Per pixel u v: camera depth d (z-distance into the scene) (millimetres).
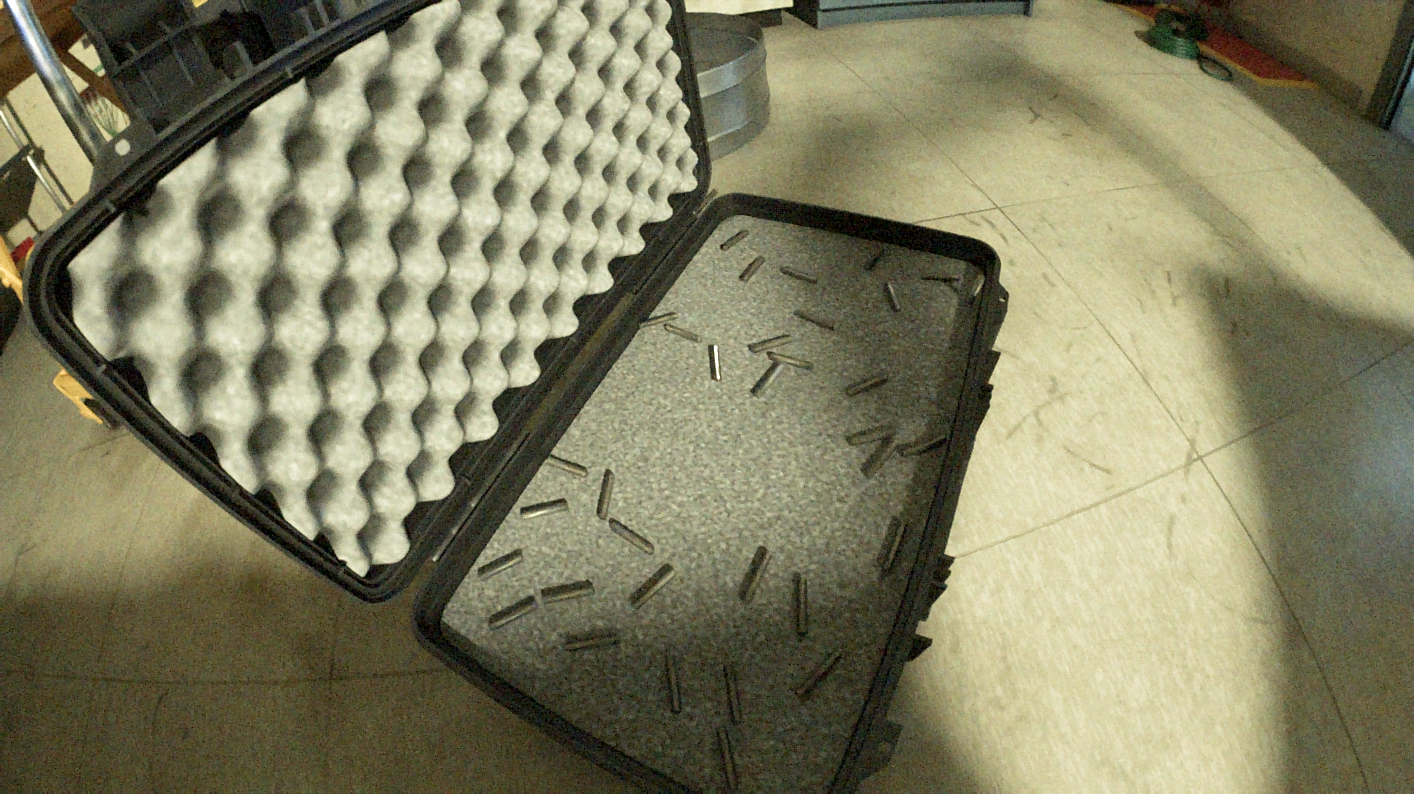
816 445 399
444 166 304
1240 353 532
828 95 1058
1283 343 528
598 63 393
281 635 472
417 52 261
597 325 472
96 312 152
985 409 382
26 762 334
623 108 424
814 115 1003
